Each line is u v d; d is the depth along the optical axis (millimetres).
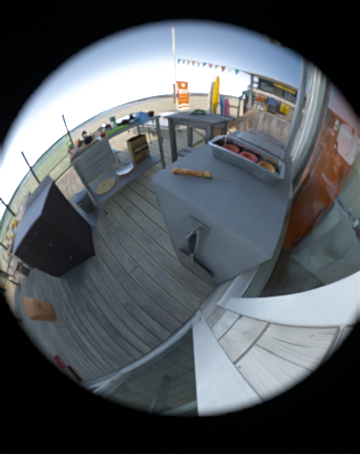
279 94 1361
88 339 555
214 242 450
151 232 1330
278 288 927
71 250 856
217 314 403
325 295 57
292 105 1852
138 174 1566
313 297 79
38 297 578
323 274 703
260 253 295
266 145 491
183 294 994
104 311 834
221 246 434
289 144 749
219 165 472
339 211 439
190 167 464
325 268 660
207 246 518
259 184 415
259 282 503
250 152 495
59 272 876
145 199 1582
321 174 524
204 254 614
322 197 598
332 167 402
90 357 371
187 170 420
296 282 913
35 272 822
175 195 394
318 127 369
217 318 363
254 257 337
